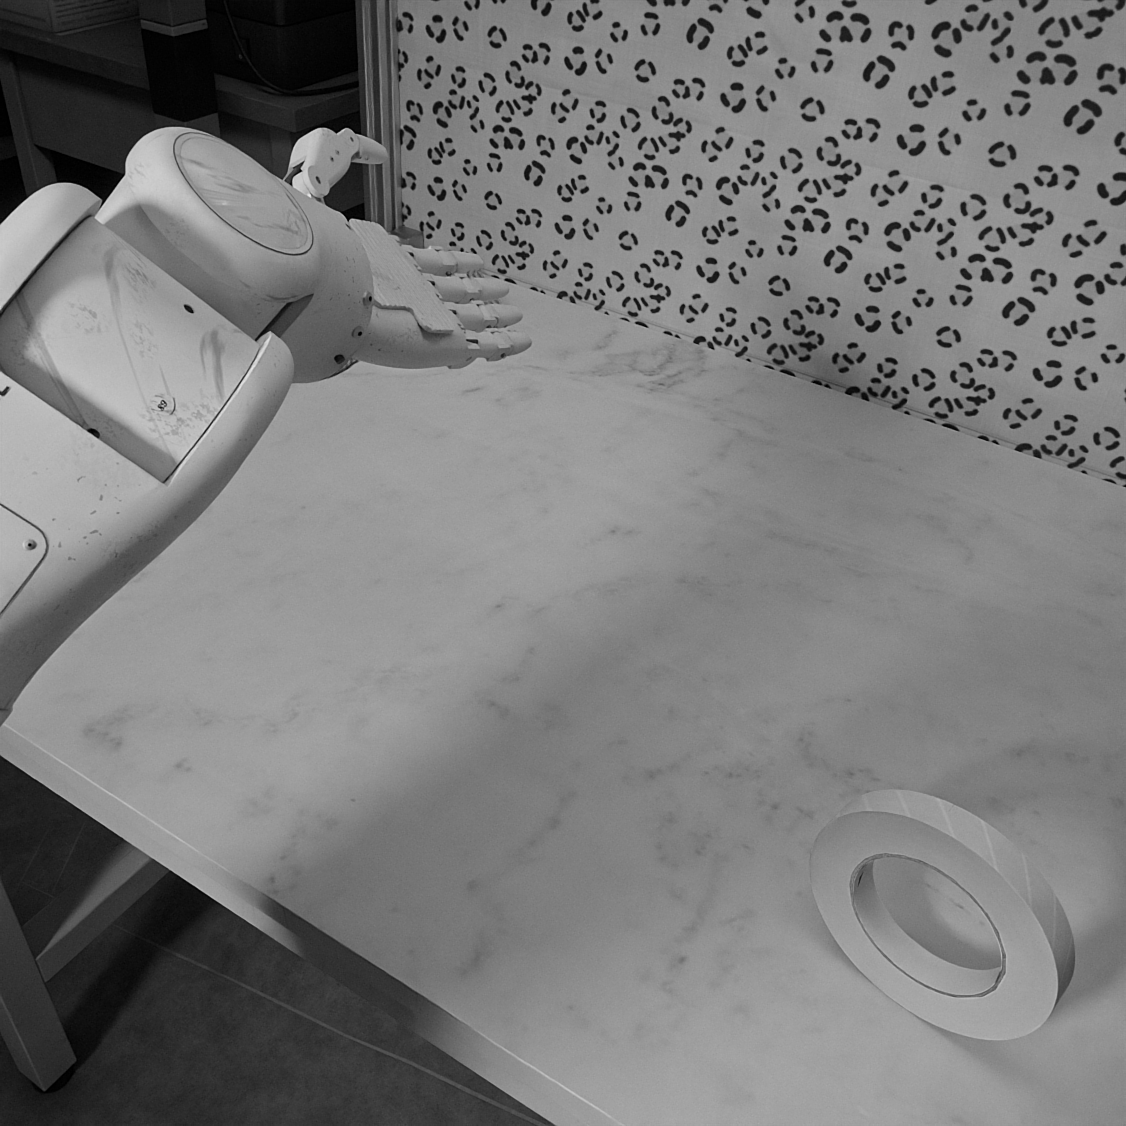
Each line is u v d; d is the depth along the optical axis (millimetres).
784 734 711
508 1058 541
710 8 946
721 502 908
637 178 1063
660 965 578
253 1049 1298
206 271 389
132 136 1725
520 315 660
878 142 928
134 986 1349
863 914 564
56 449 333
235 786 652
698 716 719
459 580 811
